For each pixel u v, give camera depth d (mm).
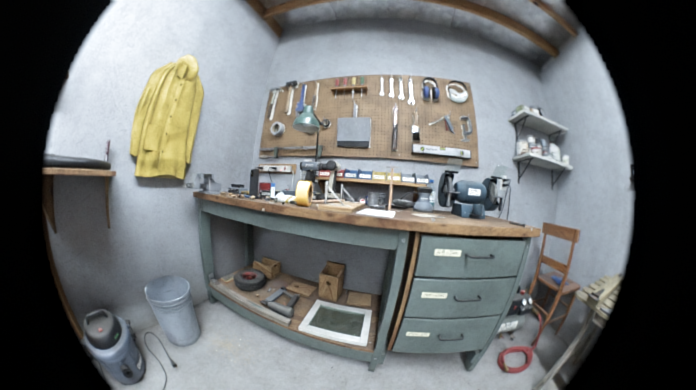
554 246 691
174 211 822
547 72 534
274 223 778
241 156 1408
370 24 1208
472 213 722
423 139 1111
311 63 1383
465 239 525
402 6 944
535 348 319
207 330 713
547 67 502
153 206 666
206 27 662
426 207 875
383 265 1224
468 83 974
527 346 389
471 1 547
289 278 1350
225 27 818
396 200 950
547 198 781
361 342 684
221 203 893
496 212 969
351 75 1276
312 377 587
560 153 658
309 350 791
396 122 1138
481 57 919
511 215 922
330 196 1004
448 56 1024
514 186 913
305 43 1407
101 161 200
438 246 555
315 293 1175
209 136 1044
